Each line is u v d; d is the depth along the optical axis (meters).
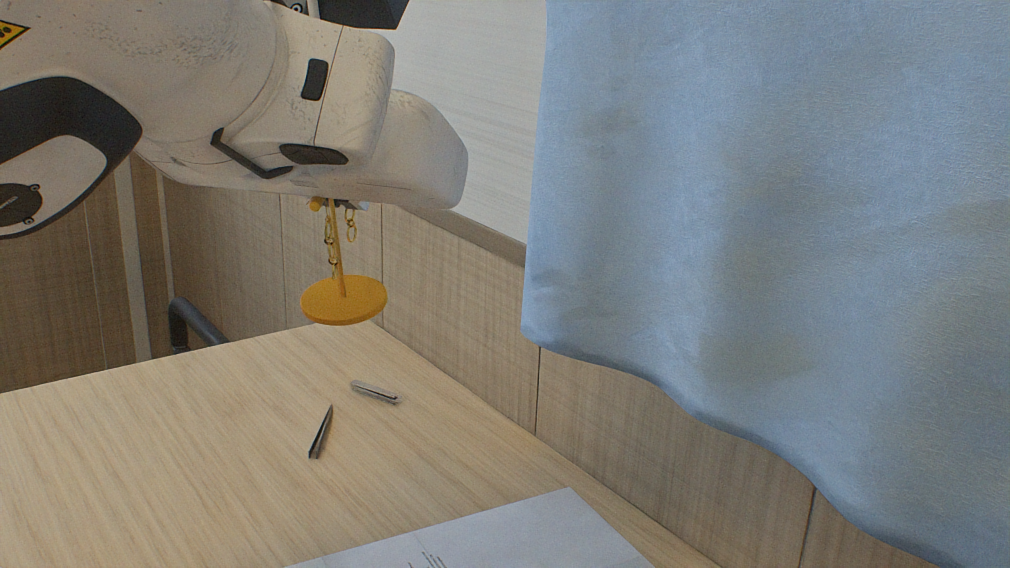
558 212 0.611
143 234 1.789
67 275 1.727
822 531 0.610
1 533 0.694
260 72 0.416
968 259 0.388
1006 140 0.371
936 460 0.414
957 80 0.386
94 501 0.739
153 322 1.858
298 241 1.262
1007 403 0.387
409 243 1.004
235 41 0.398
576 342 0.623
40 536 0.693
